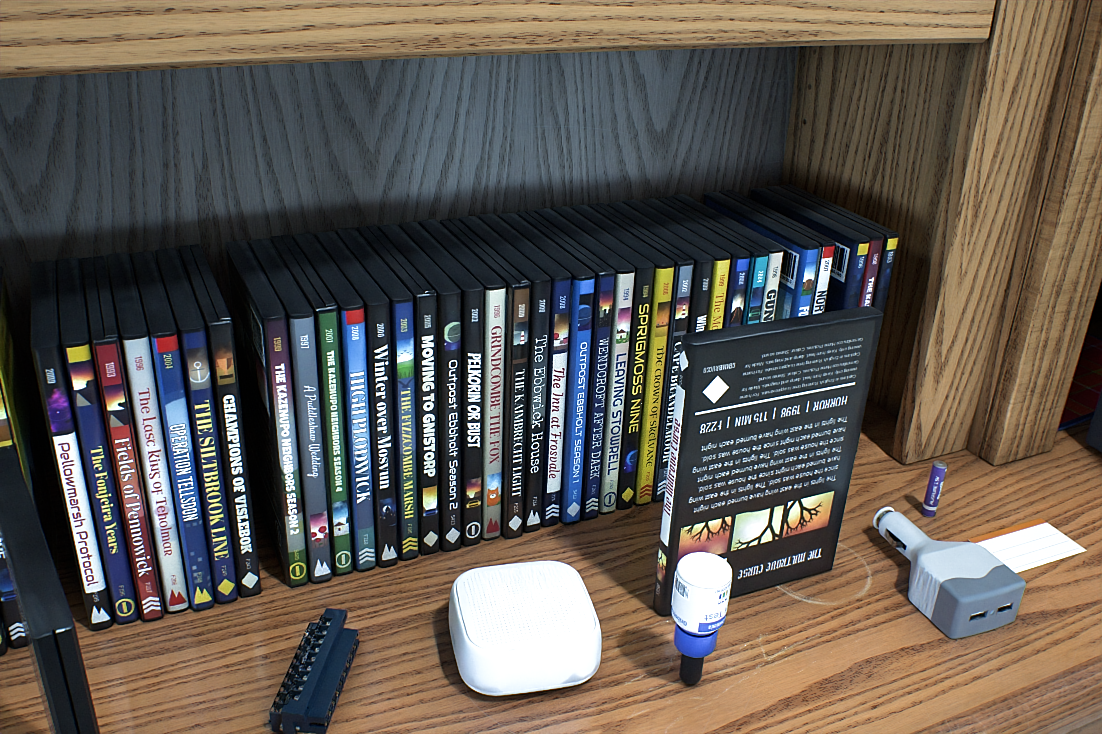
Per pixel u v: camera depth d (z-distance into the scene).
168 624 0.615
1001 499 0.780
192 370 0.562
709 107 0.920
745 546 0.644
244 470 0.603
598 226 0.737
